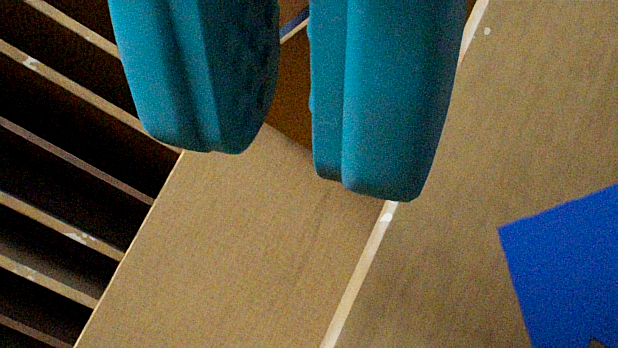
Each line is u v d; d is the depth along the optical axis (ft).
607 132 0.475
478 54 0.431
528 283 0.433
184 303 1.357
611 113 0.478
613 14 0.486
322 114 0.192
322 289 1.488
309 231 1.484
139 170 2.256
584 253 0.456
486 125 0.430
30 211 1.554
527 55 0.448
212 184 1.398
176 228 1.361
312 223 1.488
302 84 1.157
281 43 1.042
